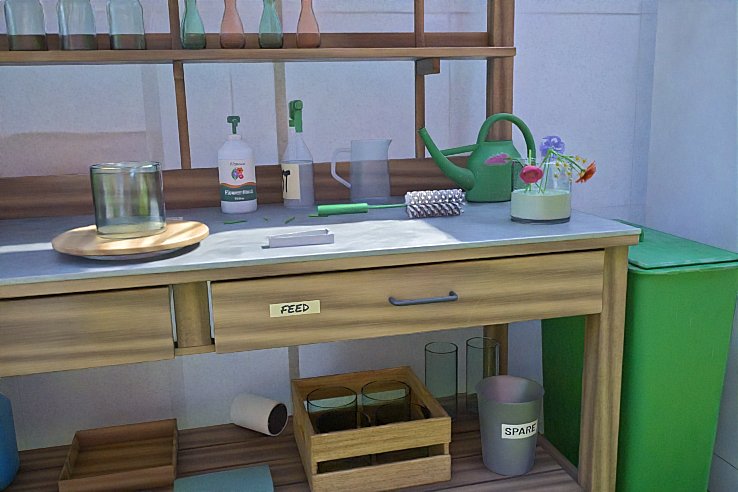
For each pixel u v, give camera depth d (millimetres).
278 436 1837
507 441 1592
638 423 1534
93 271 1149
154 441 1807
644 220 2233
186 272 1188
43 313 1152
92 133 1778
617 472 1617
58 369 1176
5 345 1148
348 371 2082
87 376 1903
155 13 1759
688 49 1856
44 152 1764
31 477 1660
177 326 1233
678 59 1897
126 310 1184
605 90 2104
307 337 1273
